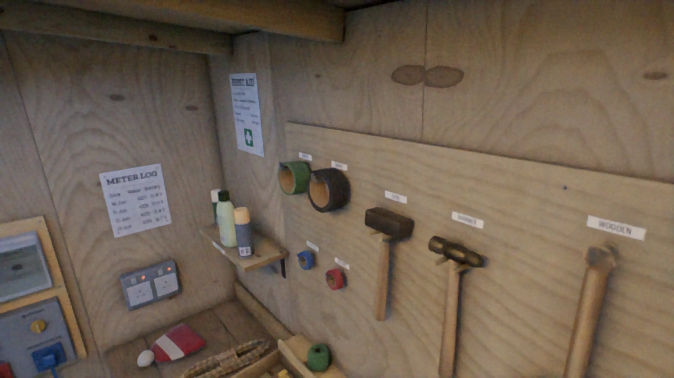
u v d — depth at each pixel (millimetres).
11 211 1184
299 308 1270
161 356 1393
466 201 642
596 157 485
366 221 800
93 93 1248
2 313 1208
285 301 1385
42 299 1278
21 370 1245
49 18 940
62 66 1180
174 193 1496
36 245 1186
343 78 843
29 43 1118
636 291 472
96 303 1407
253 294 1644
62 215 1273
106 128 1295
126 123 1330
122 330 1492
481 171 606
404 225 732
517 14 521
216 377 1304
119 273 1434
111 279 1421
